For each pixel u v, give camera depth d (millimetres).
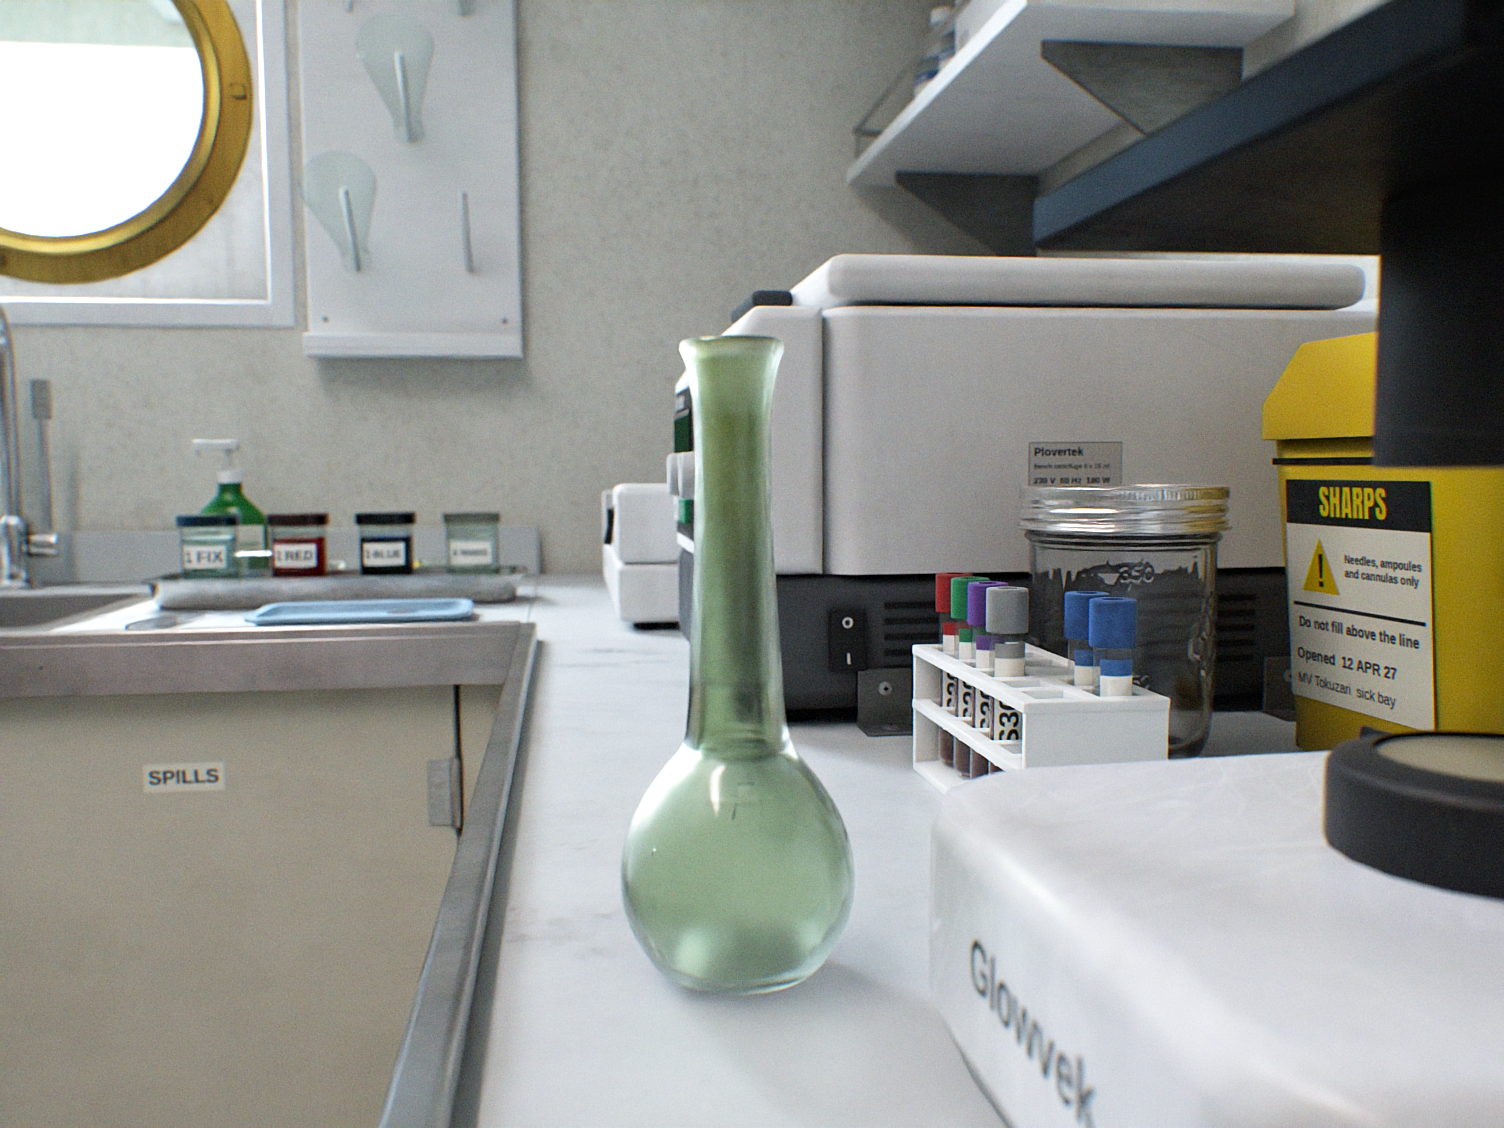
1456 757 233
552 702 724
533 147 1559
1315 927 196
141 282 1590
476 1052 292
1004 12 1019
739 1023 306
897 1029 302
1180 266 658
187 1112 1000
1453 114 173
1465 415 211
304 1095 1011
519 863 430
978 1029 249
